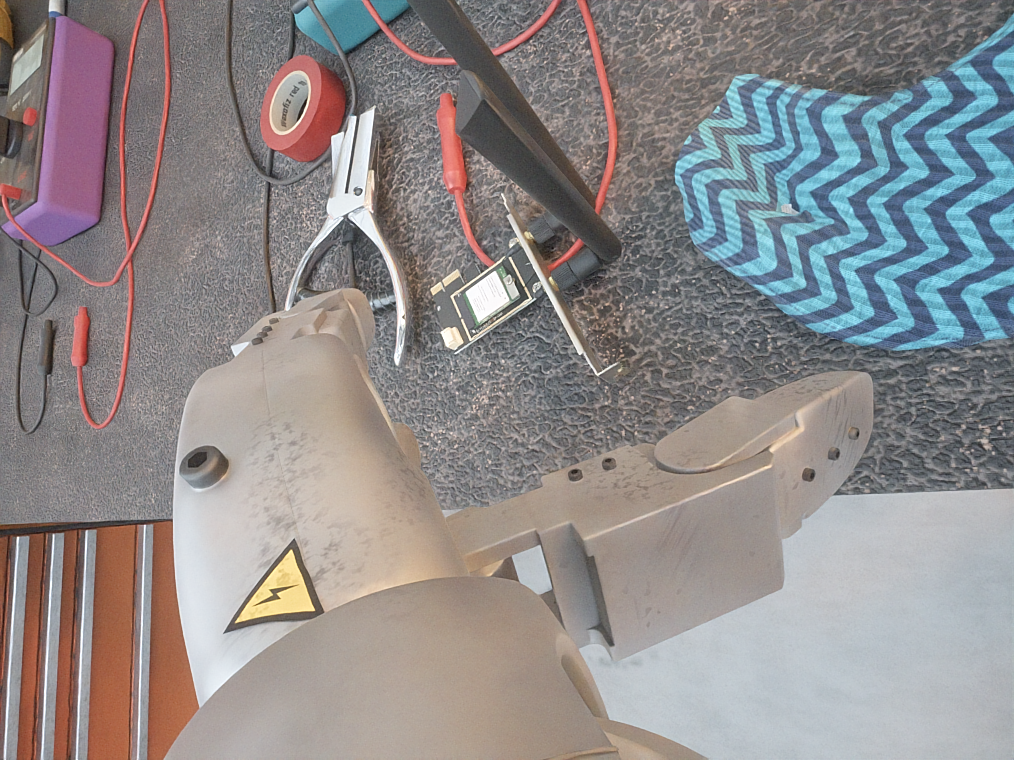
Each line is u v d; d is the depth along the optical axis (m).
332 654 0.053
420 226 0.325
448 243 0.312
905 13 0.205
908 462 0.192
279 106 0.382
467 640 0.054
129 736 1.384
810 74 0.221
